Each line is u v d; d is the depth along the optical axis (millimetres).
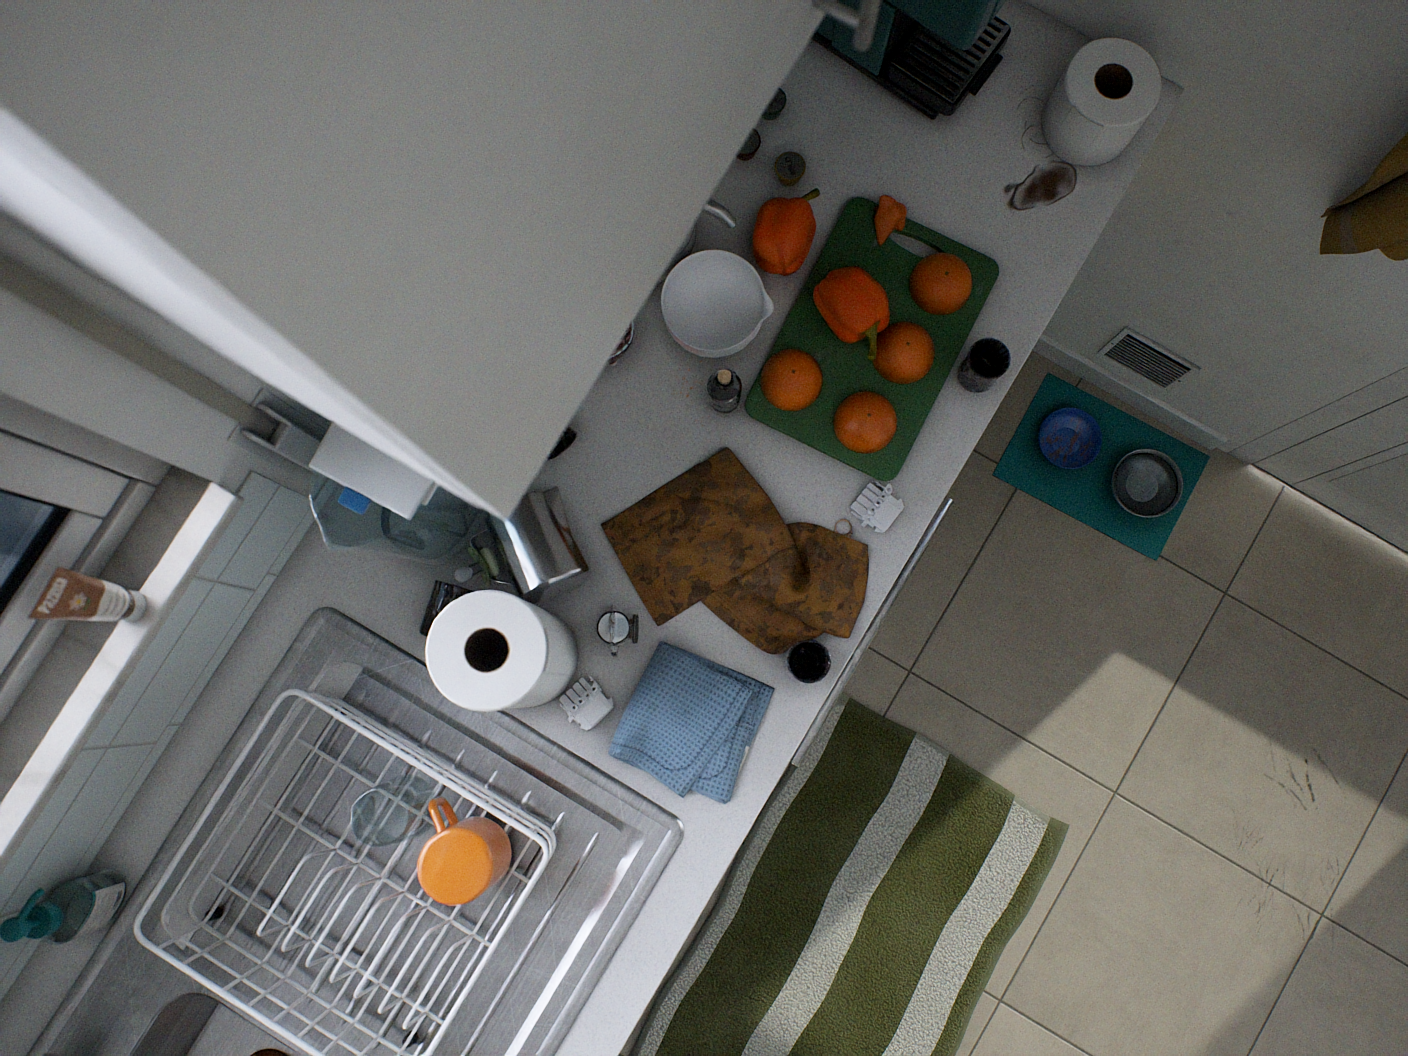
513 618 1066
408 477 1055
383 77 337
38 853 1131
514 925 1254
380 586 1296
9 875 1101
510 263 508
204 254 305
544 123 460
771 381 1286
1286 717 2163
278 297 350
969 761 2156
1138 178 1581
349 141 339
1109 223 1722
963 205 1349
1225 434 2155
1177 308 1837
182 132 271
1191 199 1558
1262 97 1309
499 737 1273
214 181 292
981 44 1319
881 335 1300
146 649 1065
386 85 341
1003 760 2156
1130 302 1902
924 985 2099
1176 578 2197
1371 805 2142
